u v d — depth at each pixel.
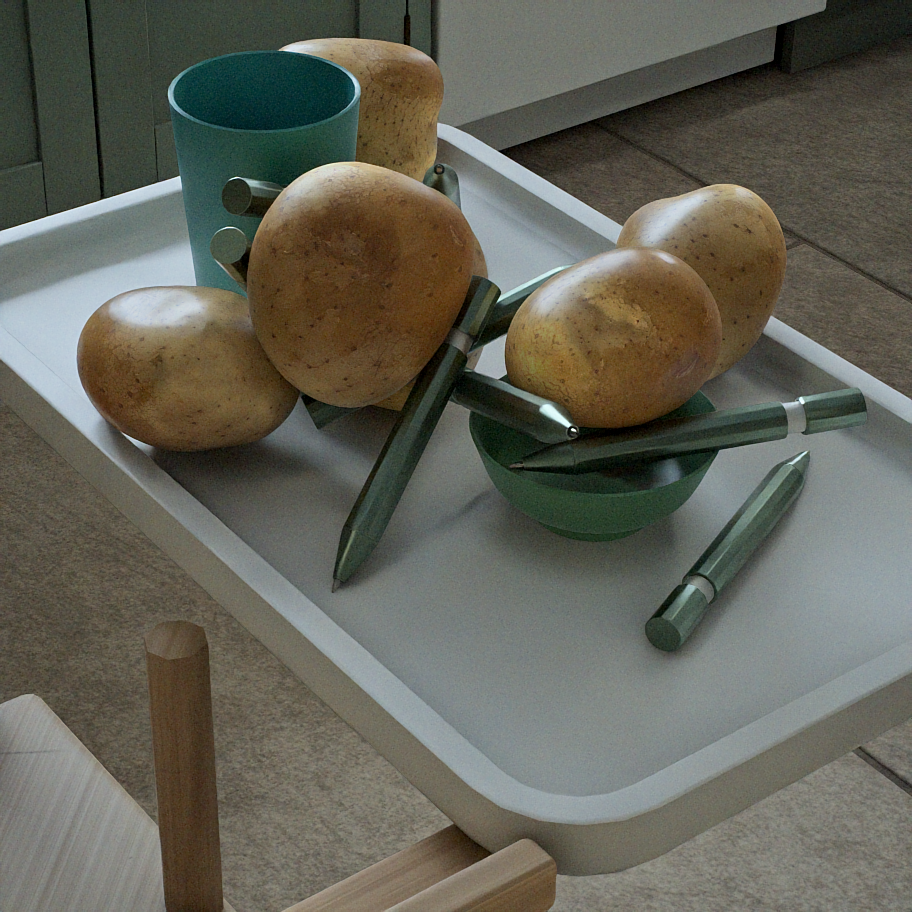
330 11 2.324
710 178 2.645
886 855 1.724
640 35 2.603
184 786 0.854
